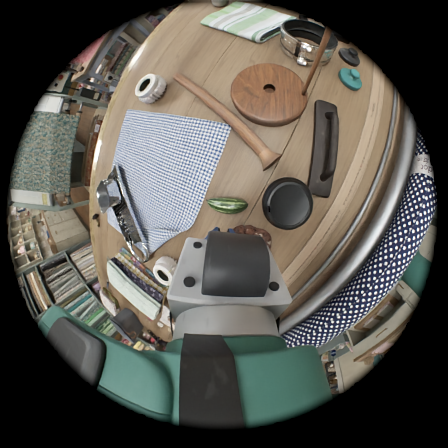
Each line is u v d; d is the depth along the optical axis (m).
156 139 0.278
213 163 0.260
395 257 0.105
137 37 0.572
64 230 1.584
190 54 0.196
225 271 0.058
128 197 0.345
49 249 1.319
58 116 0.466
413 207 0.086
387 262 0.118
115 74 0.807
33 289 0.550
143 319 0.569
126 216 0.343
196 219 0.302
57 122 0.491
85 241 1.866
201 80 0.216
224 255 0.061
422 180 0.066
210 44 0.176
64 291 0.965
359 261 0.174
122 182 0.313
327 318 0.182
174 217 0.315
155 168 0.297
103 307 1.218
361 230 0.207
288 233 0.256
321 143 0.183
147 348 1.101
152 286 0.356
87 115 1.440
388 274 0.109
